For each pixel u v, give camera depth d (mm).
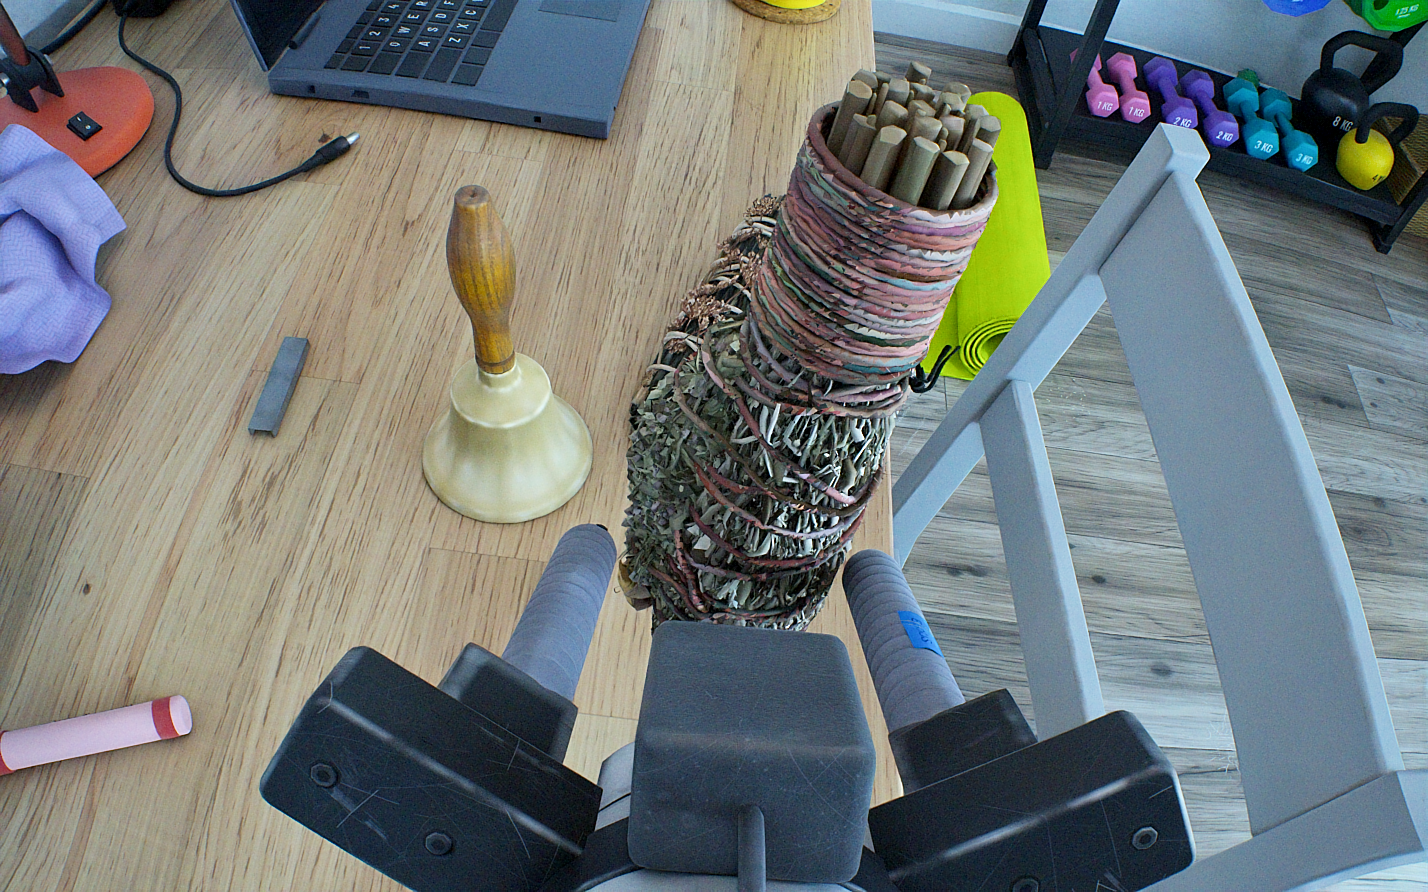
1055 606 531
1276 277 1793
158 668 375
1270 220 1908
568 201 567
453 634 401
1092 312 569
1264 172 1816
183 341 474
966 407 668
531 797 139
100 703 362
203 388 459
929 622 1263
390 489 438
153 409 448
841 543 235
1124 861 135
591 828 141
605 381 490
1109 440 1487
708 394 212
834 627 423
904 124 156
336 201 545
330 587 406
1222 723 1222
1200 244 448
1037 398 1521
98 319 472
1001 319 1404
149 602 391
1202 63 2088
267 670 382
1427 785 277
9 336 435
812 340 180
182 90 597
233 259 510
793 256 174
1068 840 134
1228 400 415
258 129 577
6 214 436
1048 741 148
